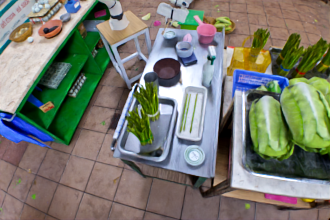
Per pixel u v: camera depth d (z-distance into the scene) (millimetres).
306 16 2512
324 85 848
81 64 1758
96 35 1988
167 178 1329
